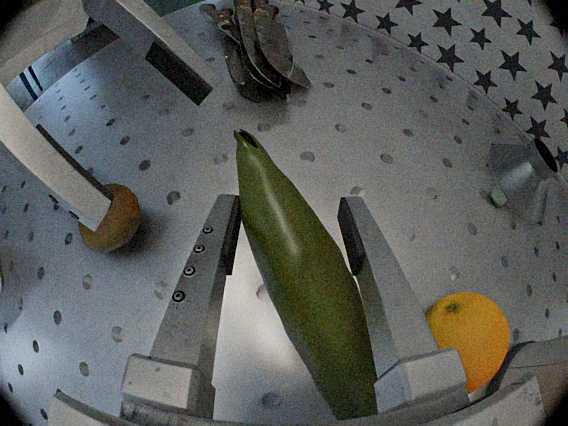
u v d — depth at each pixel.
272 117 0.230
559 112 0.177
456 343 0.089
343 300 0.087
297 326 0.085
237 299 0.155
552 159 0.157
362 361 0.085
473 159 0.220
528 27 0.138
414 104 0.254
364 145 0.217
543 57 0.149
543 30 0.118
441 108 0.256
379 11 0.313
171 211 0.182
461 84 0.298
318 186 0.195
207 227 0.082
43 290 0.142
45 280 0.146
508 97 0.249
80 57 1.956
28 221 0.171
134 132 0.222
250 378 0.131
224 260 0.076
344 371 0.082
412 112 0.246
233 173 0.199
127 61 0.304
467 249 0.172
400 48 0.331
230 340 0.142
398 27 0.314
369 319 0.067
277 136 0.218
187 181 0.195
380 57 0.305
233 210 0.092
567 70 0.121
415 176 0.203
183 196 0.188
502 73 0.232
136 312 0.146
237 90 0.250
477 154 0.224
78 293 0.146
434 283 0.160
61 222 0.173
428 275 0.163
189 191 0.190
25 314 0.127
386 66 0.292
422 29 0.286
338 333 0.083
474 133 0.241
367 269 0.073
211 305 0.060
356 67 0.283
